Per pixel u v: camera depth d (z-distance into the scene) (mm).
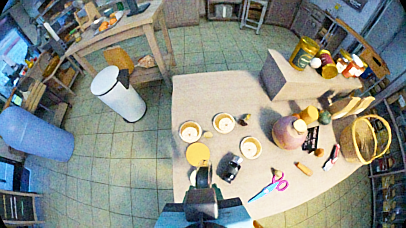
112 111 1338
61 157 923
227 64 1604
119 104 938
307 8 1475
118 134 1205
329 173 316
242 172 354
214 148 391
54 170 944
